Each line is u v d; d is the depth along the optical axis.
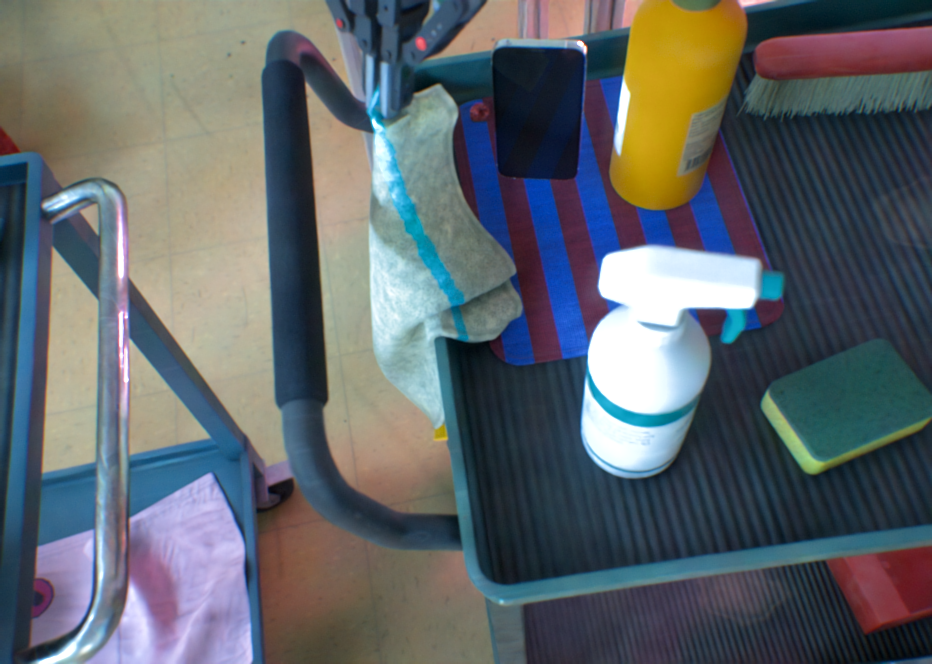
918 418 0.618
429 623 1.394
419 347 0.759
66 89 2.022
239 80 2.004
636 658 1.174
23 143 1.951
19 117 1.989
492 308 0.702
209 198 1.845
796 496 0.629
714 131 0.692
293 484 1.473
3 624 0.592
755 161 0.776
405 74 0.559
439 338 0.667
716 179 0.766
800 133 0.787
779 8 0.810
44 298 0.732
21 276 0.756
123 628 1.223
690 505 0.631
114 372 0.655
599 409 0.572
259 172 1.870
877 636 1.170
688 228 0.744
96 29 2.111
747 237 0.735
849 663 1.156
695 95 0.640
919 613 1.122
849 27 0.841
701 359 0.533
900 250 0.721
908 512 0.619
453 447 0.623
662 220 0.749
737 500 0.631
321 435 0.515
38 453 0.668
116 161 1.910
